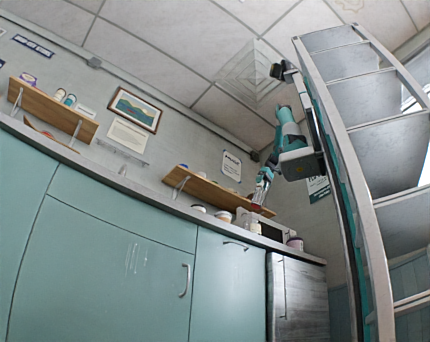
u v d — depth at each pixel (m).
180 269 0.943
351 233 0.765
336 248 1.605
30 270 0.579
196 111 2.496
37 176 0.739
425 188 0.488
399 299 1.044
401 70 0.741
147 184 1.731
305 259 1.445
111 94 1.898
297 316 1.139
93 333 0.606
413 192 0.501
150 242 0.923
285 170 1.156
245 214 1.814
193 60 2.065
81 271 0.697
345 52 0.994
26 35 1.521
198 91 2.316
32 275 0.575
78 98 1.664
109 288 0.729
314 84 0.896
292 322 1.096
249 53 1.979
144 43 1.933
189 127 2.318
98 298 0.685
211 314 0.914
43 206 0.710
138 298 0.775
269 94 2.278
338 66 1.057
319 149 1.041
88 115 1.498
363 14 1.561
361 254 0.772
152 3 1.652
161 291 0.844
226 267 1.088
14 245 0.577
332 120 0.754
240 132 2.683
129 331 0.685
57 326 0.542
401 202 0.515
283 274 1.235
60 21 1.675
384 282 0.421
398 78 0.774
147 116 2.032
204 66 2.109
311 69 0.959
